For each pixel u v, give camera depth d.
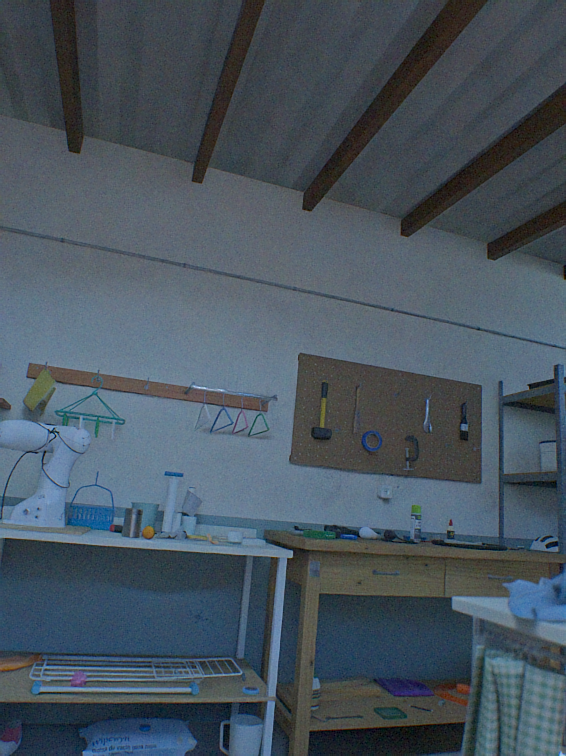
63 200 2.723
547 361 3.526
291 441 2.851
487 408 3.294
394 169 2.920
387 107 2.206
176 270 2.840
